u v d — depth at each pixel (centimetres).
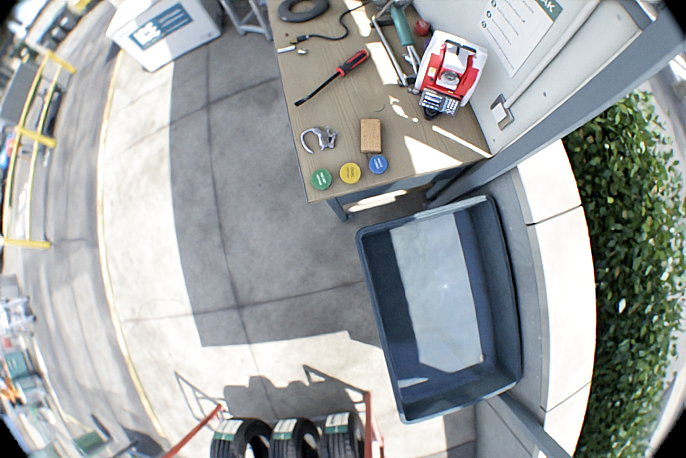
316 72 89.5
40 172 224.9
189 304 176.6
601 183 84.1
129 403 172.3
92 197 198.9
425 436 150.9
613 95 22.2
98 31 251.8
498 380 87.3
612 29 16.4
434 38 52.2
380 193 113.4
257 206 179.4
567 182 68.0
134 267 184.4
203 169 186.5
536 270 70.7
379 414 156.8
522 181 70.0
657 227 43.8
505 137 69.1
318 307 169.0
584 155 92.2
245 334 170.9
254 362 168.2
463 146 82.2
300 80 89.6
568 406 57.6
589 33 22.6
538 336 71.5
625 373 56.7
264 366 167.4
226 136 187.6
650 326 43.6
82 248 194.6
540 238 67.3
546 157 69.6
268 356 168.0
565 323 63.0
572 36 27.4
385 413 156.5
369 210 172.8
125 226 189.5
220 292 175.4
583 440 67.3
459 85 64.3
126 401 172.8
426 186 149.8
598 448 50.6
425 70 64.1
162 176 190.0
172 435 165.2
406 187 114.2
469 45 50.3
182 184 187.0
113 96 212.3
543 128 45.7
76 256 195.0
